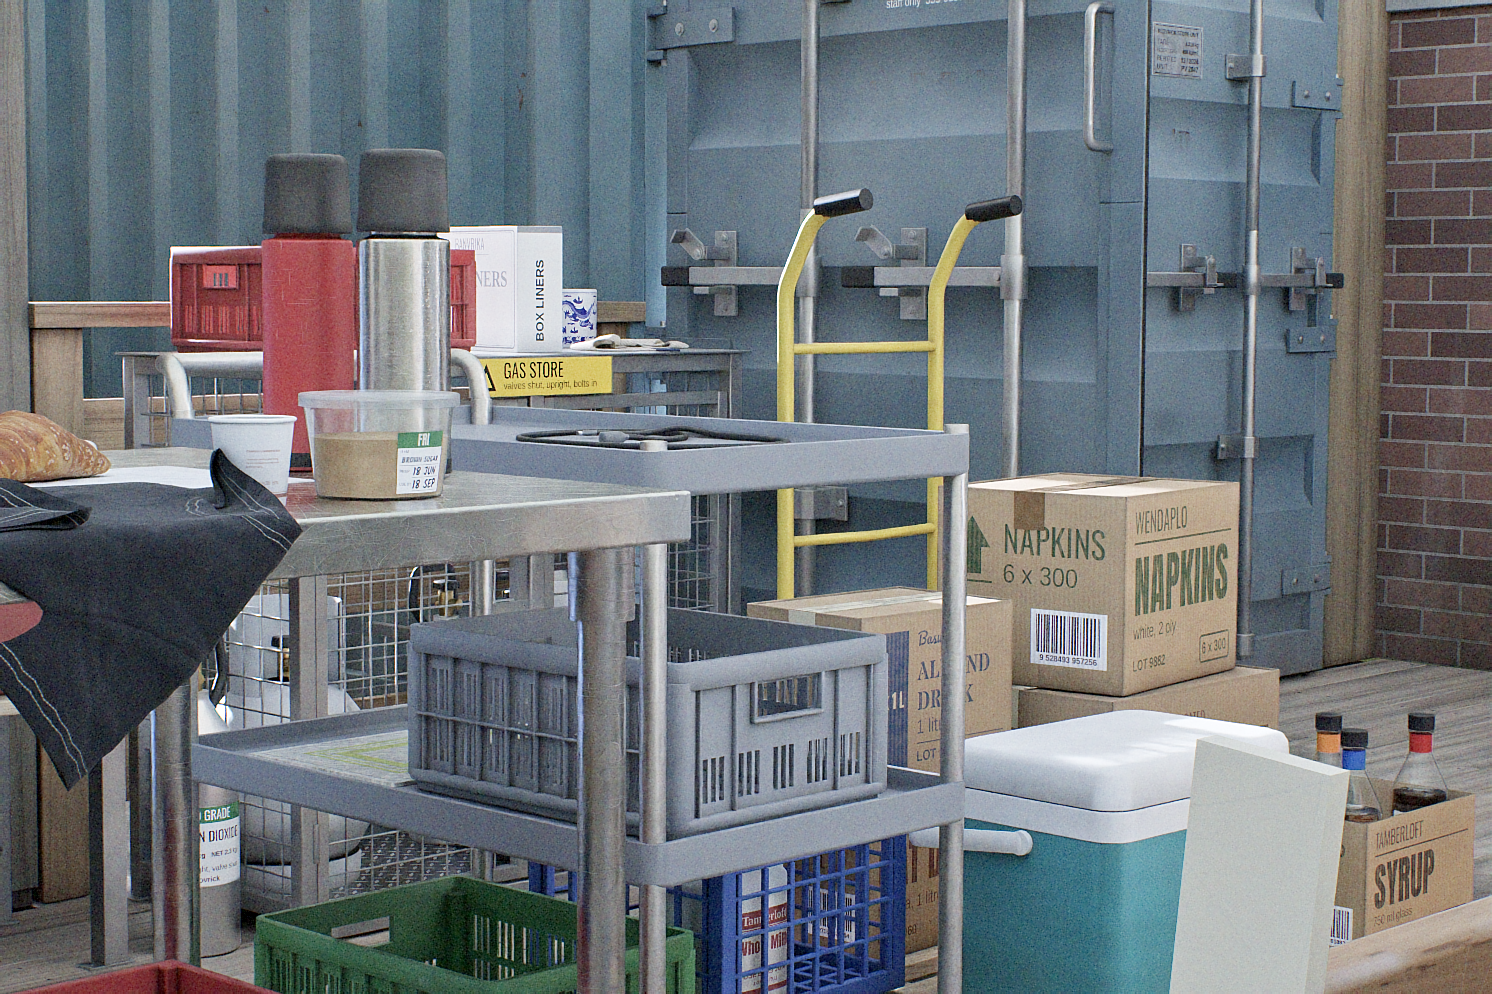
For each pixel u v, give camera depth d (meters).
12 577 1.604
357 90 5.757
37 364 4.223
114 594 1.657
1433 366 7.034
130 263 6.419
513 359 4.220
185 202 6.220
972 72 4.503
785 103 4.862
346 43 5.776
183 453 2.418
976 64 4.495
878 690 2.606
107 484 2.010
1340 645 7.080
